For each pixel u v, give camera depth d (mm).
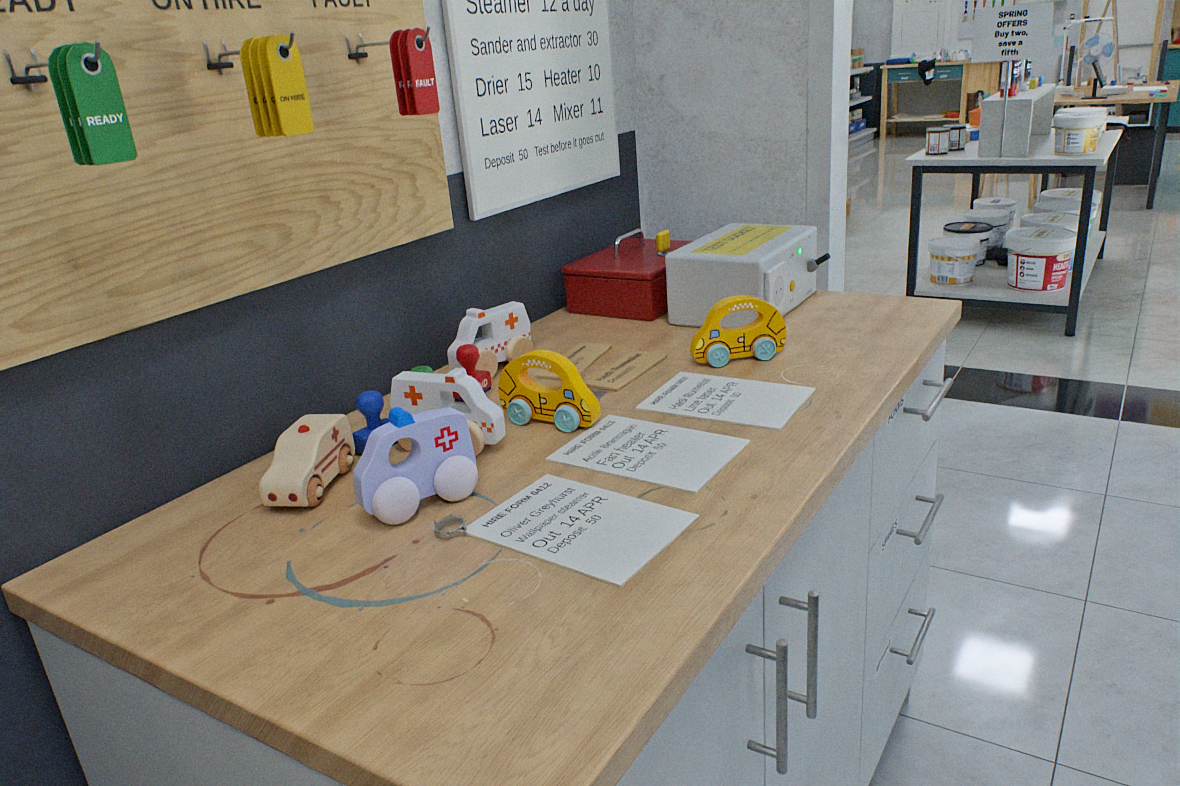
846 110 1758
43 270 907
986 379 3569
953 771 1735
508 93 1502
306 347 1232
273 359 1188
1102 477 2760
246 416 1164
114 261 967
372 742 670
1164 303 4277
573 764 633
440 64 1379
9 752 964
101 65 814
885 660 1539
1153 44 8070
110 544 991
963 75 10351
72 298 935
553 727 669
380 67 1249
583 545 904
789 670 1058
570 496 1005
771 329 1372
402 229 1328
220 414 1131
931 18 10719
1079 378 3503
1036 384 3481
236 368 1141
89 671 904
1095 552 2387
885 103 10914
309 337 1234
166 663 781
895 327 1475
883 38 11209
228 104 1058
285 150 1134
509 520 964
